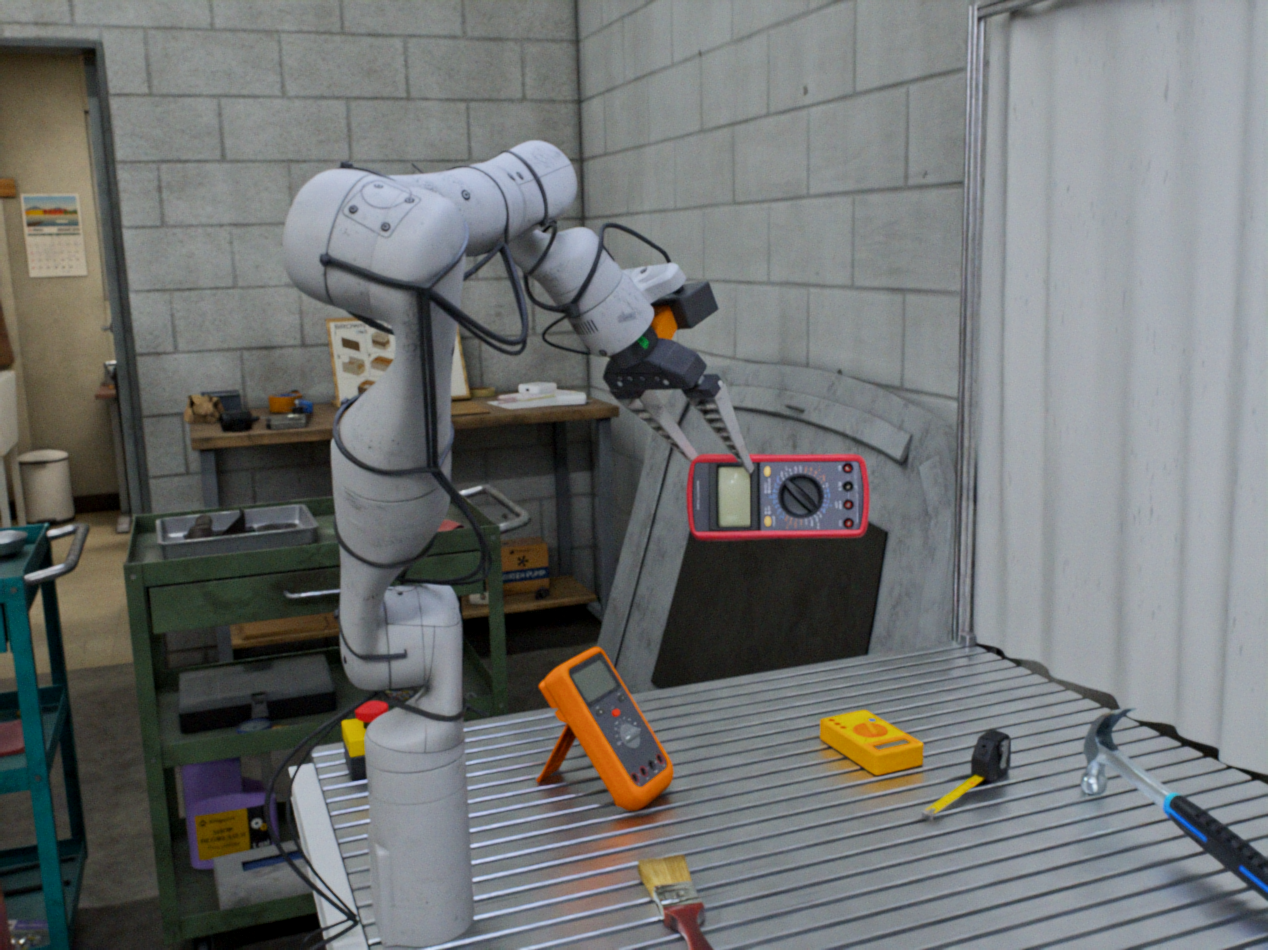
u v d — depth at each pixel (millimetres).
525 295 4306
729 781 1436
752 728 1581
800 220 2824
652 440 3494
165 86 3795
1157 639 1549
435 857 1094
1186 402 1468
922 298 2383
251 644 3795
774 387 2930
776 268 2960
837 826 1312
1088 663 1688
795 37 2769
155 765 2184
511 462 4394
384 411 853
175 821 2646
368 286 766
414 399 839
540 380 4379
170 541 2436
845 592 2500
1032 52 1670
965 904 1152
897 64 2391
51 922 2168
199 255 3913
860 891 1182
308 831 1340
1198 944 1078
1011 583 1803
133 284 3860
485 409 3799
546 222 1041
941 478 2193
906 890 1180
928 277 2358
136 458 4020
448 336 831
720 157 3207
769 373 2968
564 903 1173
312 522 2407
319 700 2419
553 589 4274
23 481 6329
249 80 3876
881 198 2490
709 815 1351
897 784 1408
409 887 1095
